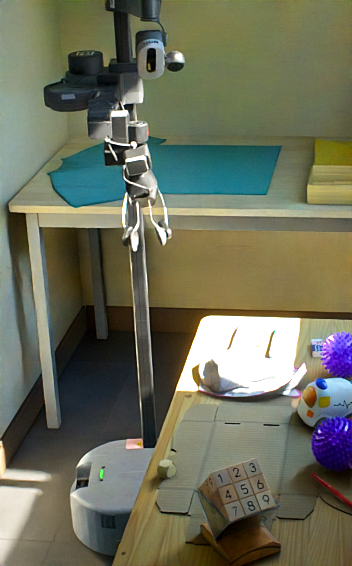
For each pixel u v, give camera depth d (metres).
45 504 3.011
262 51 3.613
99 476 2.850
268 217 3.052
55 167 3.417
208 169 3.338
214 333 2.277
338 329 2.278
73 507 2.807
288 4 3.548
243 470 1.574
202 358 2.172
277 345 2.217
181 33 3.625
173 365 3.763
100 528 2.732
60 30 3.673
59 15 3.655
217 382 2.040
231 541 1.578
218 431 1.905
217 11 3.585
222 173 3.296
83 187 3.205
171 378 3.675
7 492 3.070
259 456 1.826
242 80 3.656
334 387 1.898
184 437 1.889
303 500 1.704
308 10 3.546
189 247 3.894
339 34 3.561
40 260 3.181
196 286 3.945
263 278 3.901
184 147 3.571
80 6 3.636
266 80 3.646
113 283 3.982
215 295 3.948
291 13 3.557
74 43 3.683
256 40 3.602
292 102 3.661
